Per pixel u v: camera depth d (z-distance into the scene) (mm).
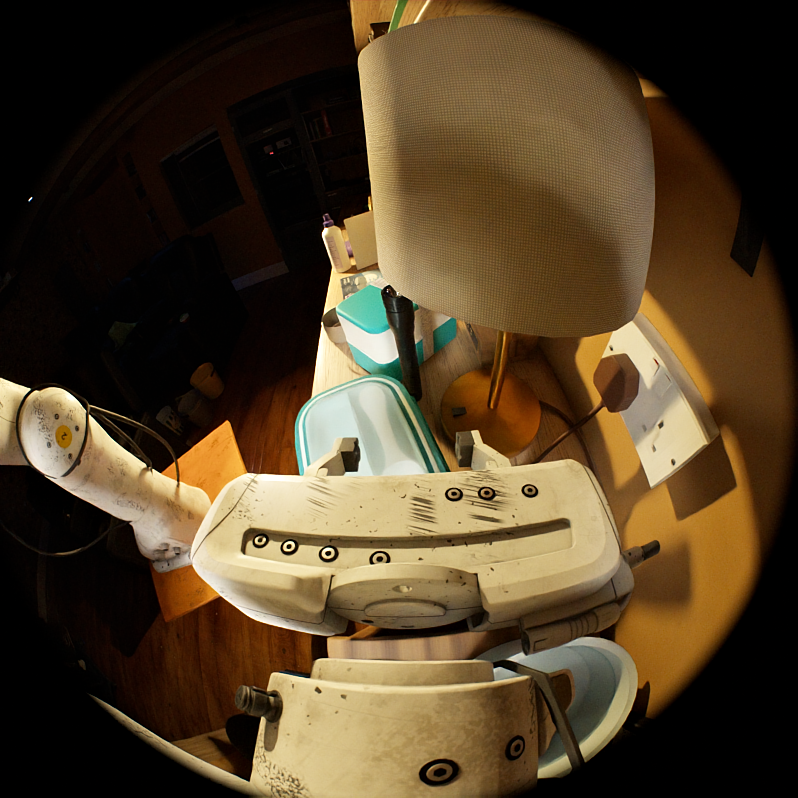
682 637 69
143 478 306
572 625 63
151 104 701
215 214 2292
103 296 2407
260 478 140
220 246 2471
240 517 115
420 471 264
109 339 1893
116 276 2368
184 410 1624
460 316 148
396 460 271
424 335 432
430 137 84
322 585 84
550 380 406
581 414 346
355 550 102
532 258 105
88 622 710
